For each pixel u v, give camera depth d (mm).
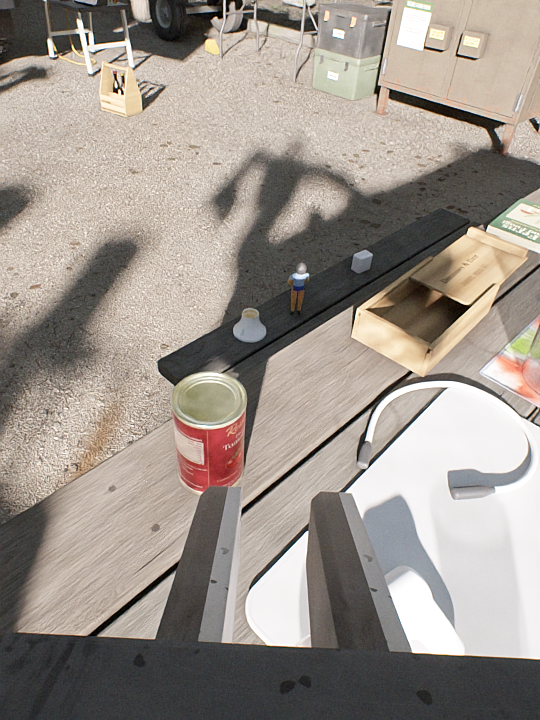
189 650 50
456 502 554
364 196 2894
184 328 1937
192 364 1150
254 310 1222
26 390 1658
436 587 484
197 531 93
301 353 727
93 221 2502
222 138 3438
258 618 454
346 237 2531
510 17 3120
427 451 603
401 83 3777
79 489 544
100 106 3777
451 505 551
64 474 1433
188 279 2180
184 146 3292
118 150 3180
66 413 1597
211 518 99
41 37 5274
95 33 5556
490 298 785
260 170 3079
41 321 1919
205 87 4294
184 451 509
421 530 527
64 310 1975
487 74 3347
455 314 809
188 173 2986
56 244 2326
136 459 577
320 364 712
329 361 718
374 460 595
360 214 2725
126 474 561
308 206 2759
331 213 2714
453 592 481
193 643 51
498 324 805
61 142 3222
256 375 688
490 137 3773
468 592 482
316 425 629
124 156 3116
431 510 545
